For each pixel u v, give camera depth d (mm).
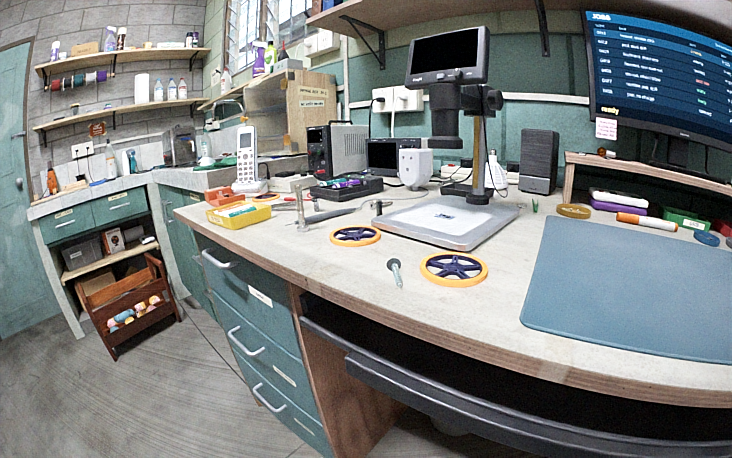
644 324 142
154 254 1739
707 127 290
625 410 159
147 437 563
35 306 855
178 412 716
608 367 120
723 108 242
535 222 390
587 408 179
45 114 799
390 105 873
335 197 536
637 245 277
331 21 723
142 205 1237
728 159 311
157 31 1321
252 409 804
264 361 555
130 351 954
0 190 570
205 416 732
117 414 597
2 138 509
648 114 387
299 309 382
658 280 191
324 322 350
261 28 1237
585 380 125
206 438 644
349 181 589
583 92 557
